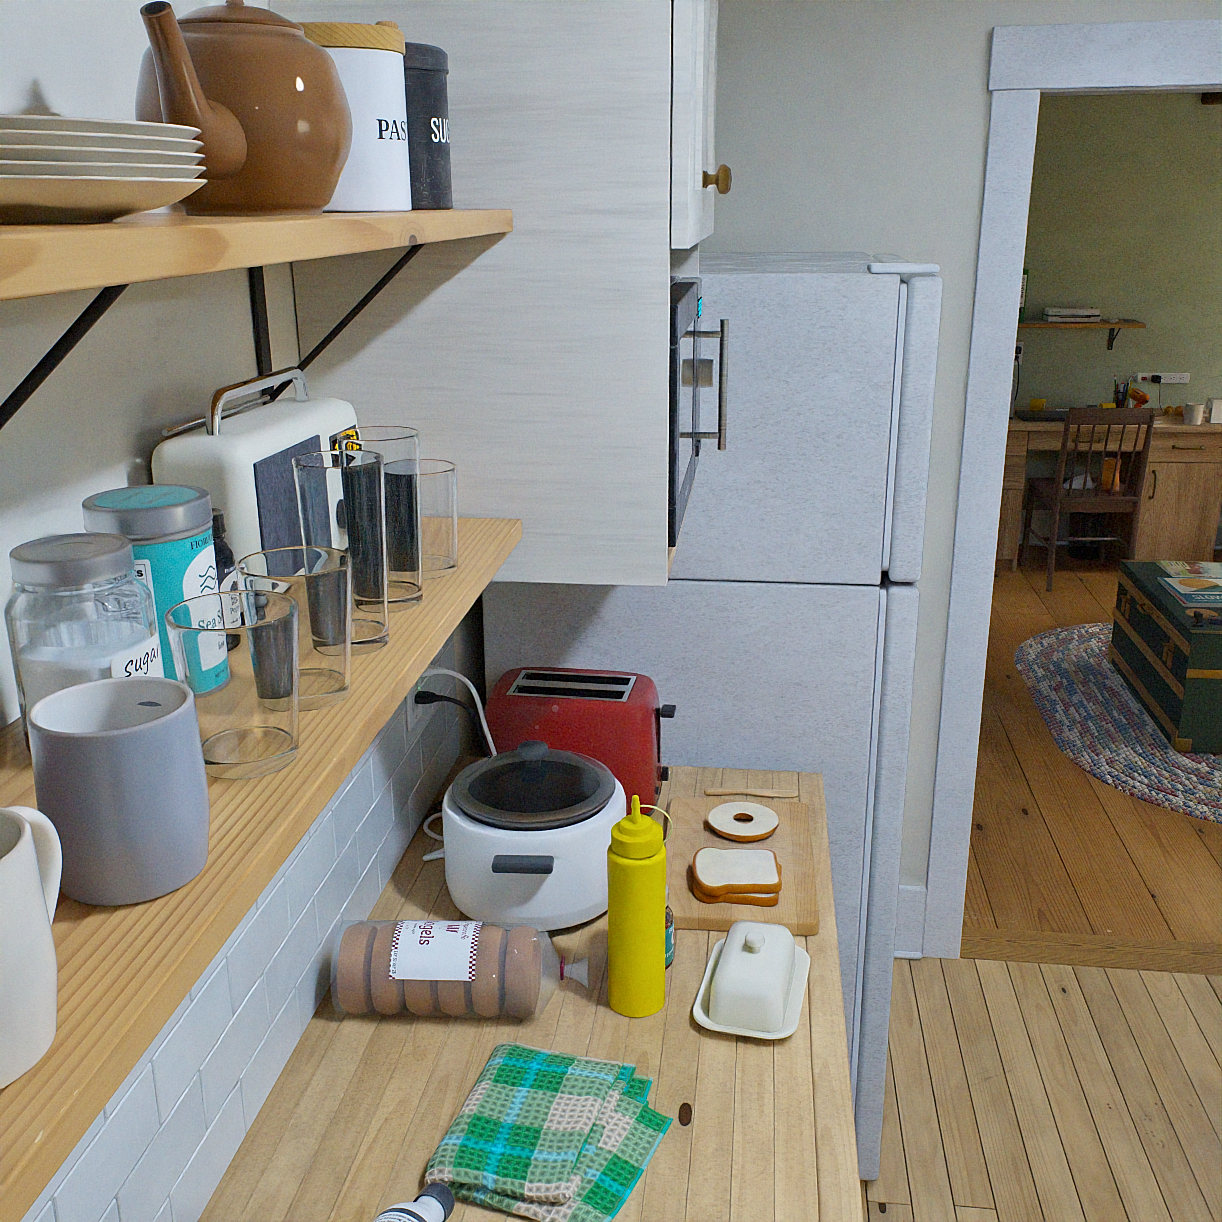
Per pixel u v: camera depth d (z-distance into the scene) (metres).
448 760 2.056
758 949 1.467
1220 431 5.965
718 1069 1.366
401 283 1.326
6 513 0.849
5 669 0.853
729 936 1.506
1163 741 4.358
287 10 1.256
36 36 0.869
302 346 1.360
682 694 2.117
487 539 1.302
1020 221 2.588
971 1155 2.501
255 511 1.009
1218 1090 2.681
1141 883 3.476
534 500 1.382
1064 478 6.289
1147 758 4.228
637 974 1.434
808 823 1.856
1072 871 3.538
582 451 1.359
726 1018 1.423
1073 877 3.507
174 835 0.629
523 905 1.577
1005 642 5.340
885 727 2.092
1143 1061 2.769
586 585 2.077
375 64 0.999
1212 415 6.047
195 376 1.121
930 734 2.978
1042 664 5.075
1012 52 2.491
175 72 0.742
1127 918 3.309
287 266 1.327
